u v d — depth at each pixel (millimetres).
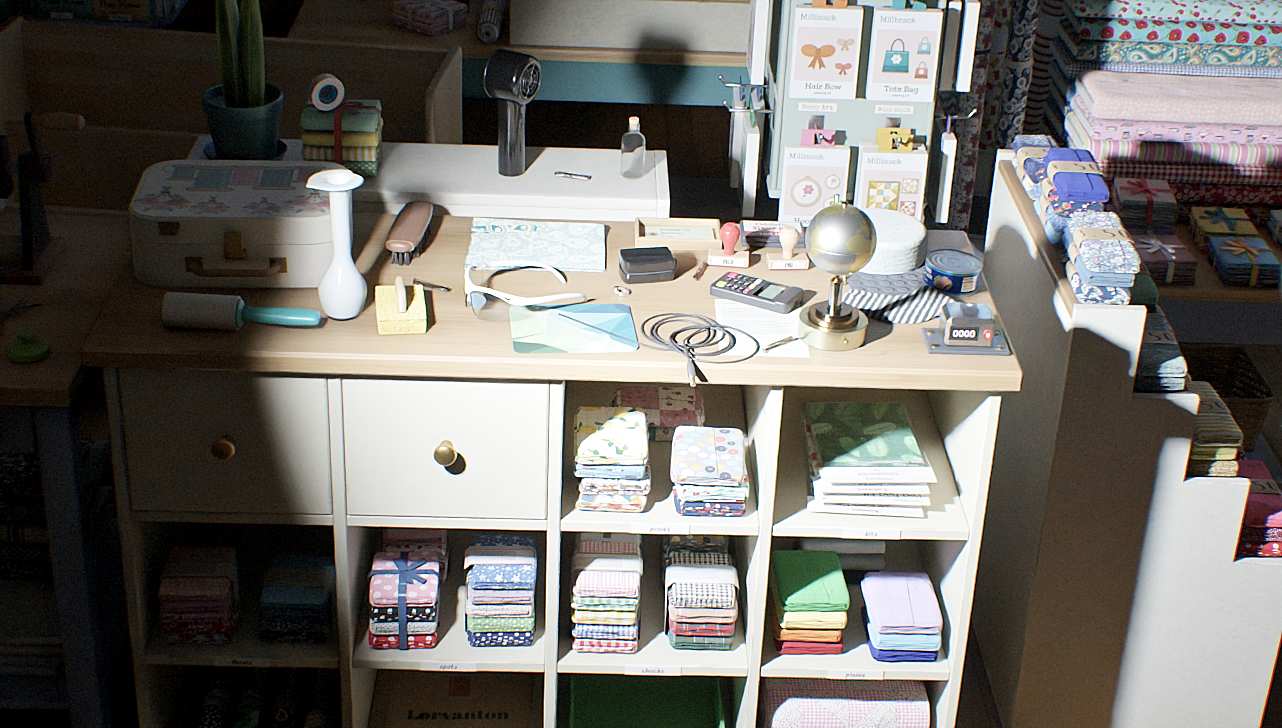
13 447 2751
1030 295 3193
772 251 2988
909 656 2936
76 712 2966
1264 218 3971
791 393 3166
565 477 2898
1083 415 2979
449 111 3677
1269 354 4718
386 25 4227
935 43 3370
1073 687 3221
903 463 2864
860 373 2651
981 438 2753
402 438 2715
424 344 2657
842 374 2651
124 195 3803
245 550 3141
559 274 2850
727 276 2862
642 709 3217
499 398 2690
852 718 3000
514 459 2736
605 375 2643
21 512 3178
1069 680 3214
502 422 2707
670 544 3045
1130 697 3233
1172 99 3874
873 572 3018
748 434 3032
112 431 2699
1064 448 3005
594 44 4149
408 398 2686
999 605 3363
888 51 3374
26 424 2734
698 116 6041
